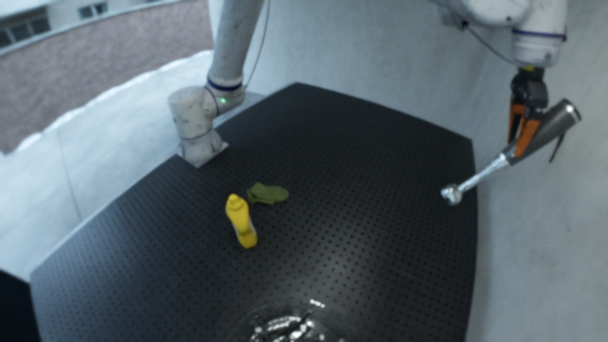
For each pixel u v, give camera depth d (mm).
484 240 689
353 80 2393
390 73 2098
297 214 692
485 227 725
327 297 506
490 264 570
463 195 751
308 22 2205
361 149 953
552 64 215
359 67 2251
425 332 406
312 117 1152
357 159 901
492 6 155
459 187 496
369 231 646
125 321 382
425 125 1151
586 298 177
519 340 278
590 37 270
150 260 530
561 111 258
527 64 249
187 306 450
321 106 1254
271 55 2772
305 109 1222
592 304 161
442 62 1714
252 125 1086
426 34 1641
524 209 496
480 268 623
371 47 2032
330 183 797
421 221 673
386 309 464
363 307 473
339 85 2534
